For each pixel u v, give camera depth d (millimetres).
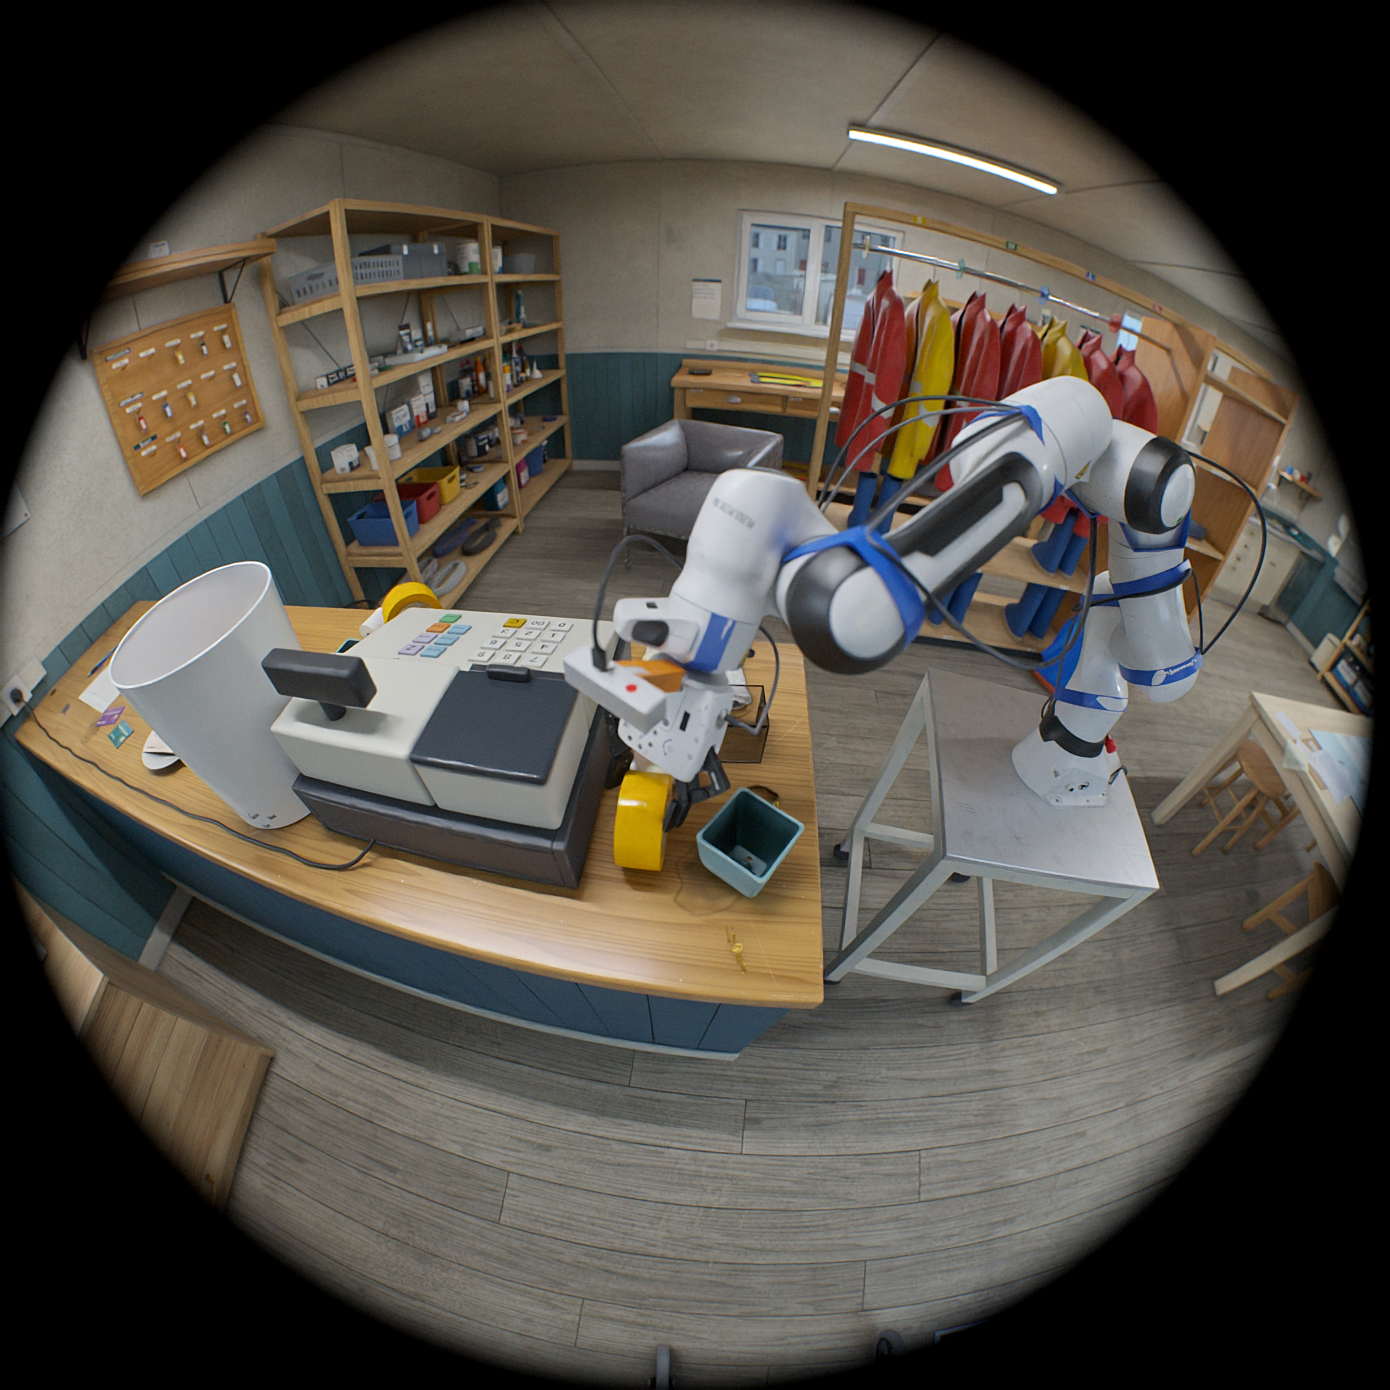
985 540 333
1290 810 1421
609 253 2822
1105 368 1341
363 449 2026
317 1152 789
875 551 324
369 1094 945
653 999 613
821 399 1863
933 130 1284
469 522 2967
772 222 2575
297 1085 911
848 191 2322
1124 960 1186
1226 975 985
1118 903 671
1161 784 1722
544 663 584
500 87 1095
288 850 541
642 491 2537
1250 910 1192
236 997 1045
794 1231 771
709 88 1235
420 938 494
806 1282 666
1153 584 465
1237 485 1491
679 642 427
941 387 1503
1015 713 918
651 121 1632
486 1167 862
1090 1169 734
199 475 1182
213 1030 761
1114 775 792
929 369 1488
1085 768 705
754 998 465
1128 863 649
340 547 1970
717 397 2955
